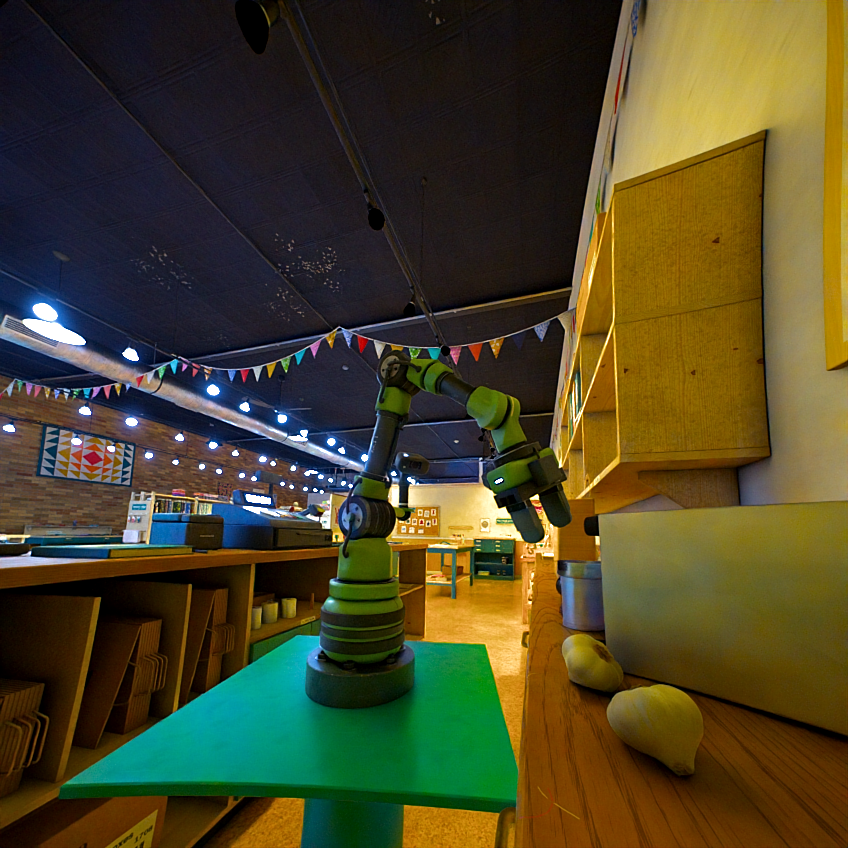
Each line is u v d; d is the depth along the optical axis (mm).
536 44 2242
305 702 477
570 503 955
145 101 2603
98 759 814
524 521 447
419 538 8938
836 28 584
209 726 419
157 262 3959
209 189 3123
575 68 2339
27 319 3707
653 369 752
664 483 815
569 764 181
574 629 448
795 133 670
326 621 509
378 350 3898
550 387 6912
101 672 913
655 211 790
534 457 448
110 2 2203
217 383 7018
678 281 758
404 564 3081
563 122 2586
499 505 465
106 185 3190
